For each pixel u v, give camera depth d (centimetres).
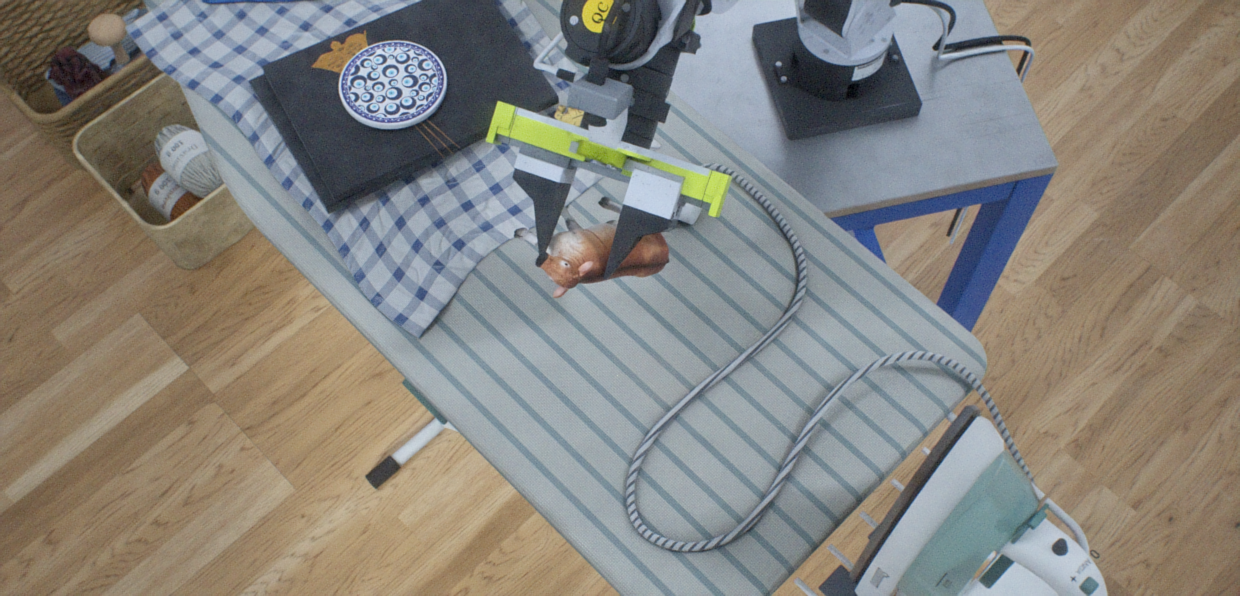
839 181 133.2
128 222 223.4
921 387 113.2
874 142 135.4
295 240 120.1
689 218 118.6
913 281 217.7
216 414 207.1
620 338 115.4
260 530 198.3
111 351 212.2
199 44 130.4
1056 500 200.2
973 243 150.5
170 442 204.9
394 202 121.8
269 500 200.5
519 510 199.7
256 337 213.3
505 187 122.6
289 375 210.1
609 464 110.0
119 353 212.0
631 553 106.5
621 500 108.6
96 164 216.5
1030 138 135.5
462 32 127.9
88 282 218.0
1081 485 201.3
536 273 118.4
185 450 204.3
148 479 202.1
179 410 207.4
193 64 129.2
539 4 132.7
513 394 113.0
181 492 201.1
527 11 132.1
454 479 202.0
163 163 214.2
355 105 122.4
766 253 119.3
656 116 98.3
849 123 135.1
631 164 98.6
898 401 112.6
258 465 203.1
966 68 139.7
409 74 124.2
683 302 117.0
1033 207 141.1
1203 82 236.3
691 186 98.7
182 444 204.8
